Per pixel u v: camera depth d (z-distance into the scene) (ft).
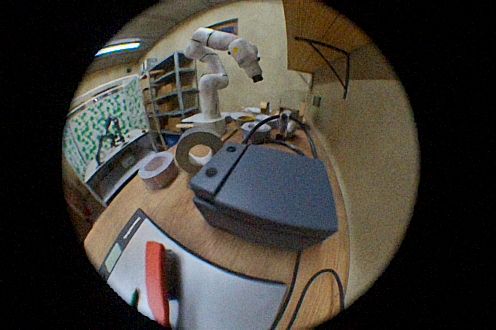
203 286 0.241
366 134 0.489
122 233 0.341
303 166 0.483
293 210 0.310
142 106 3.637
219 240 0.557
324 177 0.417
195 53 0.934
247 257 0.473
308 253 0.438
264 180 0.421
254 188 0.391
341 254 0.346
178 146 0.760
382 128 0.286
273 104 3.953
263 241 0.457
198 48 0.893
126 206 0.619
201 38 0.723
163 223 0.596
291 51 1.034
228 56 3.194
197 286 0.236
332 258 0.353
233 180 0.423
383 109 0.237
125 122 4.655
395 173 0.170
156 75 4.619
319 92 1.743
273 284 0.254
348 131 0.791
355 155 0.653
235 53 0.799
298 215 0.294
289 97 3.527
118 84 3.478
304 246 0.359
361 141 0.565
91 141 2.207
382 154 0.303
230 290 0.238
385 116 0.233
